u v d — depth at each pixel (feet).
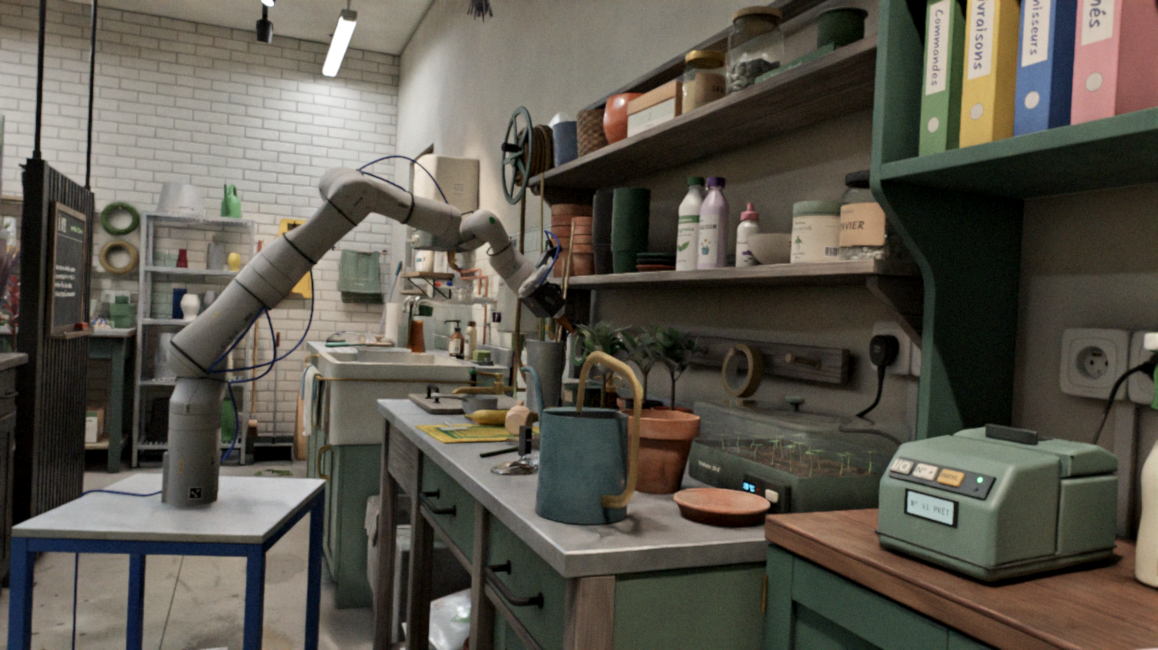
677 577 3.168
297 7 17.022
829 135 4.889
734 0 5.932
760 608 3.321
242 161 18.746
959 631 2.330
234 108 18.642
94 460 17.409
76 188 11.669
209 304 17.992
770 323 5.365
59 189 10.651
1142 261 3.143
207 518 4.716
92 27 12.830
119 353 16.222
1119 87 2.463
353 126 19.652
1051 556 2.507
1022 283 3.627
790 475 3.646
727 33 5.513
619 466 3.439
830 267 3.722
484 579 4.263
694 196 5.438
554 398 6.550
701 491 3.810
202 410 4.996
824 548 2.829
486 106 12.236
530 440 4.806
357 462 9.720
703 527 3.425
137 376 16.775
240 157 18.727
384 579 7.315
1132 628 2.111
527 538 3.365
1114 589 2.433
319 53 19.307
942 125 3.101
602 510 3.382
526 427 4.821
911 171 3.091
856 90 4.158
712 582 3.230
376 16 17.324
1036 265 3.566
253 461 17.871
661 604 3.145
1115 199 3.251
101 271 17.629
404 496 9.778
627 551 3.067
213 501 5.095
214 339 4.943
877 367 4.167
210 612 9.408
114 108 17.731
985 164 2.837
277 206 19.058
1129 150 2.521
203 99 18.396
